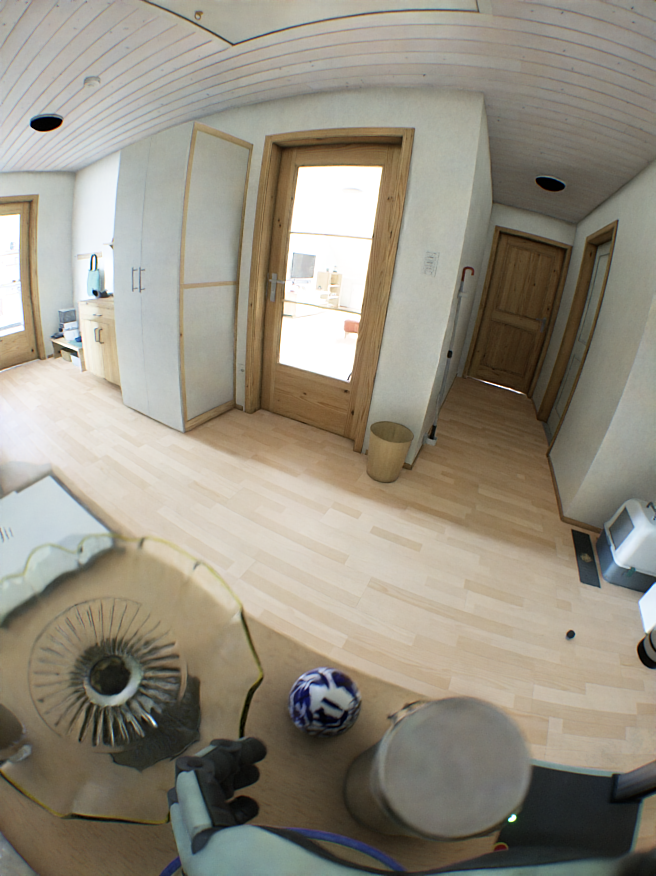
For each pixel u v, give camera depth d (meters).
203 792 0.063
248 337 2.395
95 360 2.785
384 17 0.697
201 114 1.774
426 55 0.944
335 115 1.525
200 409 2.345
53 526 0.386
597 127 1.034
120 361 2.320
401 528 1.724
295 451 2.268
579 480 1.802
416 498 1.971
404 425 2.144
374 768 0.135
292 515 1.714
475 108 1.217
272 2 0.619
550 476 2.377
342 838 0.094
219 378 2.435
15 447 1.738
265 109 1.650
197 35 0.794
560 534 1.764
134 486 1.694
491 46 0.742
